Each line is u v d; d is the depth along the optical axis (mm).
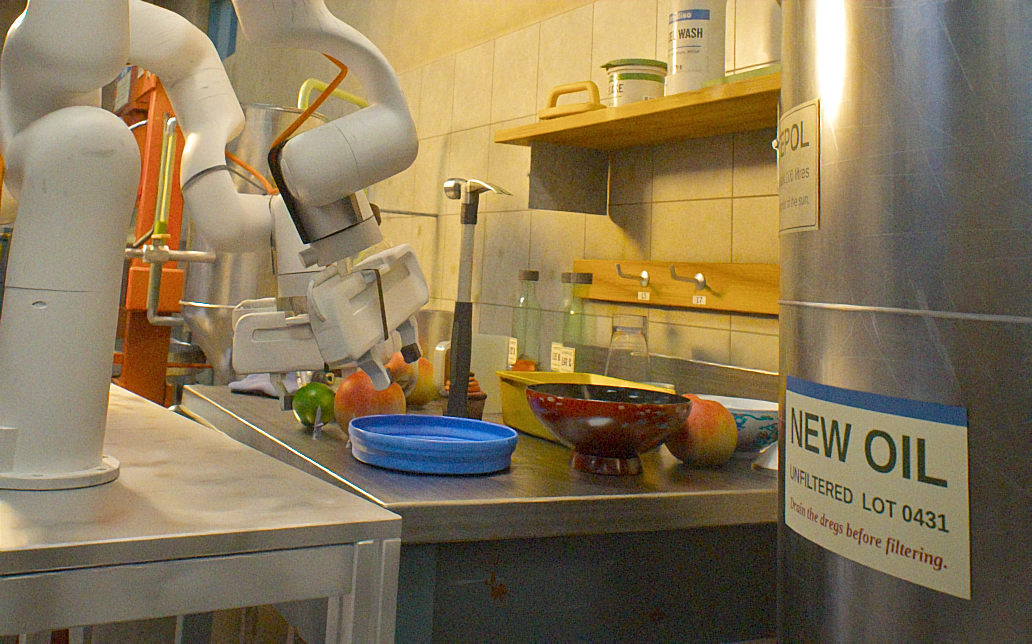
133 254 1890
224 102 1354
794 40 748
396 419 1162
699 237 1622
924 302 592
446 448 997
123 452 981
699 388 1550
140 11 1328
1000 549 540
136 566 687
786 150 753
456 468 1002
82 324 846
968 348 567
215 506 788
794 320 713
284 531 742
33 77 913
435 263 2485
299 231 1050
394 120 1011
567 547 1009
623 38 1879
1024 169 558
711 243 1594
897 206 616
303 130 2031
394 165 1014
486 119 2334
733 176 1568
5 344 843
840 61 676
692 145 1665
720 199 1588
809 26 720
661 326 1680
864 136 646
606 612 1020
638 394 1182
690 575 1067
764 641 1399
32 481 802
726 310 1546
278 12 965
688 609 1061
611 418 1026
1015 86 568
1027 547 530
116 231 876
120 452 980
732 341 1526
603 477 1048
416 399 1490
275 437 1166
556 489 972
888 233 620
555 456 1157
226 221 1249
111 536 686
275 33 971
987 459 551
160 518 741
